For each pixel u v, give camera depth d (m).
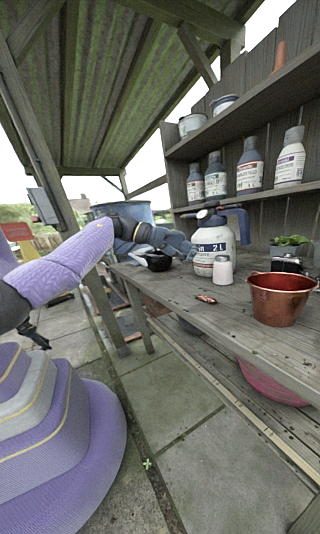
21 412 0.464
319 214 0.608
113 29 0.862
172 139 0.848
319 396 0.190
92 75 1.098
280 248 0.605
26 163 1.995
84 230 0.314
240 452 0.672
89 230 0.314
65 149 1.815
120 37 0.904
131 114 1.485
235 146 0.752
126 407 0.891
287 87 0.448
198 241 0.532
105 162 2.344
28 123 0.639
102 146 1.857
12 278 0.205
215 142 0.739
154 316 1.653
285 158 0.511
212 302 0.394
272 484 0.585
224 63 0.923
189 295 0.463
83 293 2.522
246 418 0.550
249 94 0.473
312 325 0.296
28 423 0.486
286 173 0.524
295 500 0.548
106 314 1.057
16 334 1.664
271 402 0.588
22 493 0.527
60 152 1.931
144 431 0.773
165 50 0.995
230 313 0.359
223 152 0.809
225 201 0.664
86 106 1.344
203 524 0.524
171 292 0.494
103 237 0.321
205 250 0.530
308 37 0.481
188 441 0.722
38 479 0.529
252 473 0.615
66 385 0.627
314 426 0.512
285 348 0.254
